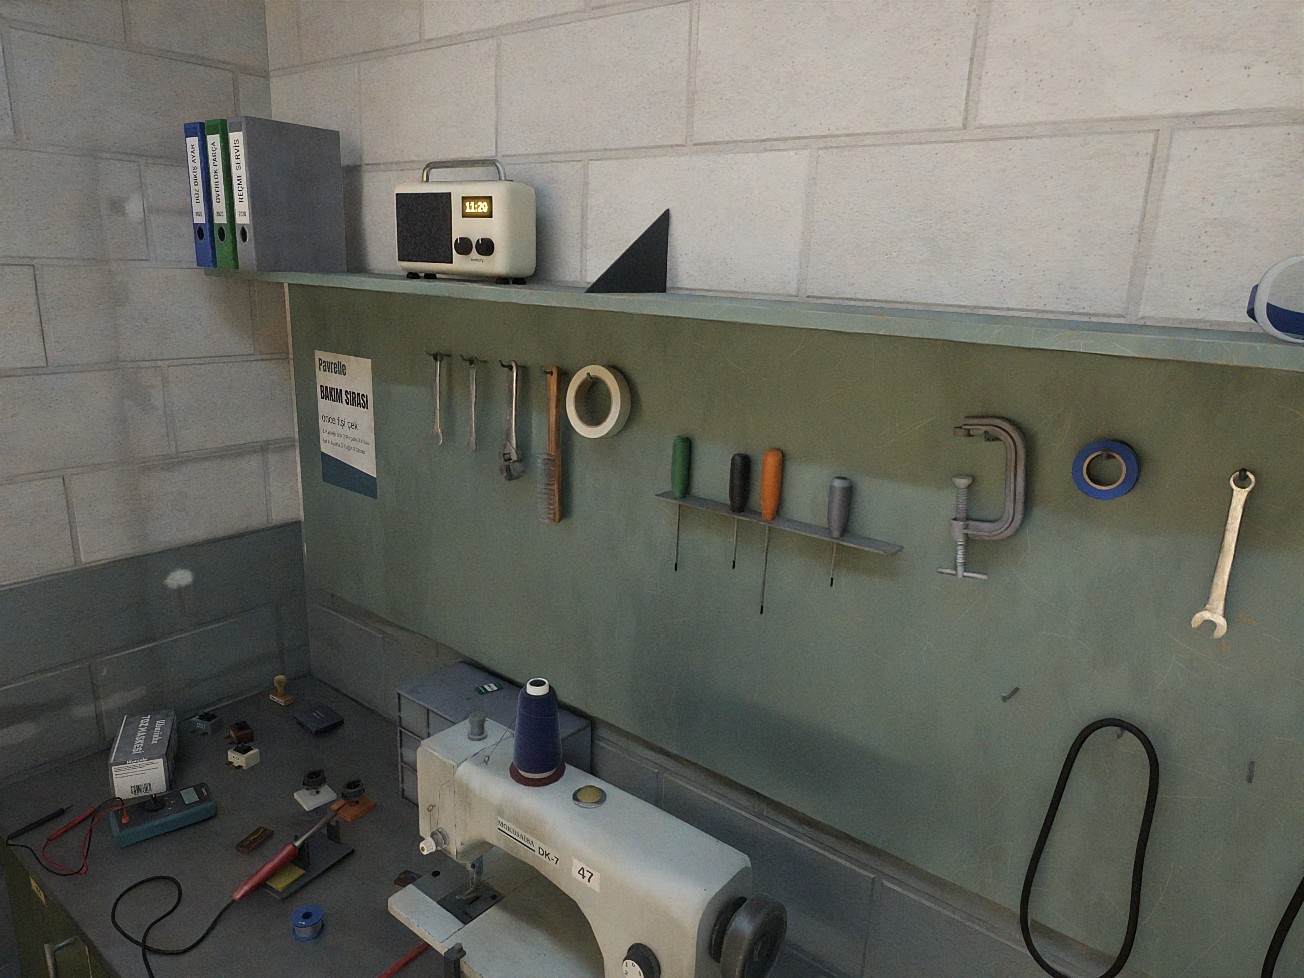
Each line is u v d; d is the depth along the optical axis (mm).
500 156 1455
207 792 1625
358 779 1660
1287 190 815
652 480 1339
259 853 1520
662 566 1357
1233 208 844
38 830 1556
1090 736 995
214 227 1602
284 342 1976
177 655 1916
